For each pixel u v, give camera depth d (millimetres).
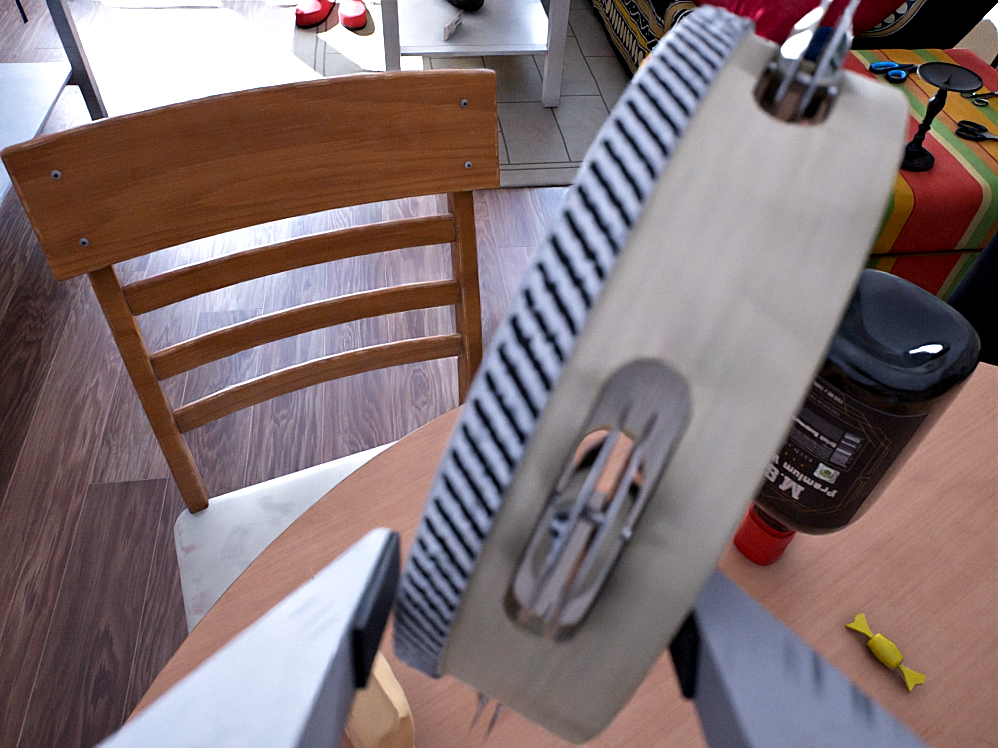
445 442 601
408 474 579
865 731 86
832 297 99
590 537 120
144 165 621
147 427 1513
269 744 84
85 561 1313
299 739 86
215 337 754
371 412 1563
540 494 105
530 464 105
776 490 443
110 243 635
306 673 97
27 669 1186
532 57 2666
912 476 597
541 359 101
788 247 101
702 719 106
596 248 101
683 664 110
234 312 1745
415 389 1610
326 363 839
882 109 118
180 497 1407
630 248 102
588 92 2511
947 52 1794
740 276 100
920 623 514
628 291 101
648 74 111
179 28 2715
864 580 535
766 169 106
